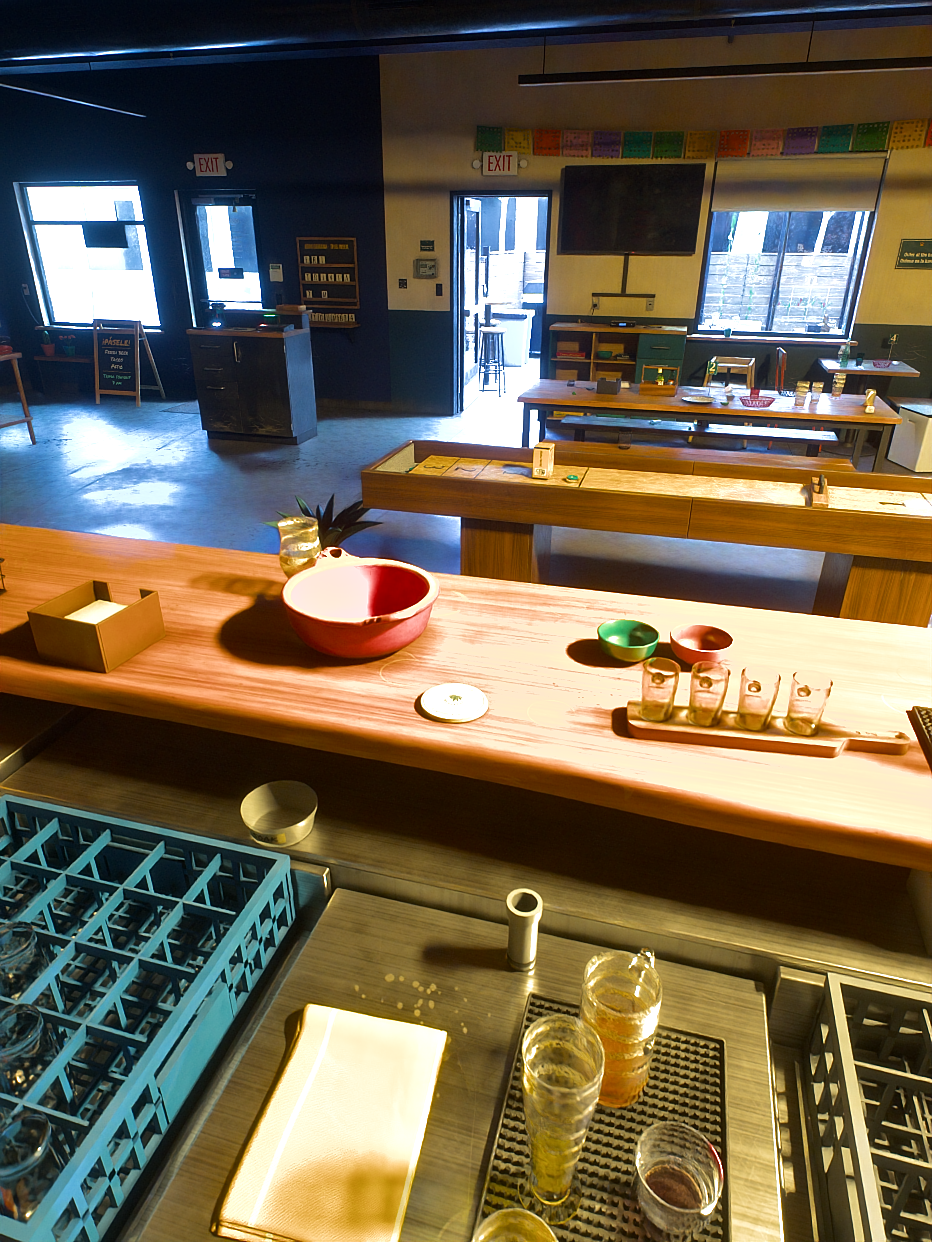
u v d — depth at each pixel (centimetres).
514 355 1148.0
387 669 128.3
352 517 379.3
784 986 97.8
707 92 656.3
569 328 727.5
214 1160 80.4
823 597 338.5
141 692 122.7
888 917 104.1
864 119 636.0
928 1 402.2
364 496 333.4
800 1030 100.3
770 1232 74.9
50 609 130.9
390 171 749.4
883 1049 95.8
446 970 101.5
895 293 681.7
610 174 692.1
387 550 473.0
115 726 143.7
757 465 340.7
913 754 107.9
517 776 108.1
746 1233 74.8
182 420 805.3
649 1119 84.1
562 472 345.1
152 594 133.5
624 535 499.5
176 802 124.5
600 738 110.9
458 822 120.6
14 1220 69.9
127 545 179.2
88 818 118.4
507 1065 89.9
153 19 494.4
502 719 115.2
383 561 144.7
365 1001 97.3
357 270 797.3
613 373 773.0
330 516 390.2
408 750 111.8
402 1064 88.8
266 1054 90.9
